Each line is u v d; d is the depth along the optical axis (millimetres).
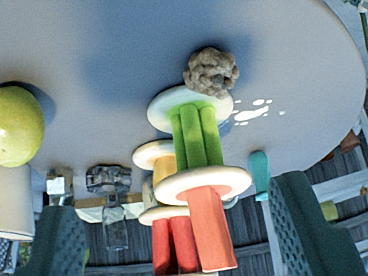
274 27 198
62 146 315
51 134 287
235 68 207
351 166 2077
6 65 183
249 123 331
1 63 180
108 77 224
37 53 182
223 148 384
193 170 207
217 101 259
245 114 308
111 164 381
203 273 276
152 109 257
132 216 601
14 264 1028
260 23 193
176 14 177
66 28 169
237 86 262
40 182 409
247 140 373
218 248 197
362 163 1429
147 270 2168
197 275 271
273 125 344
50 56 189
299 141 404
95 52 196
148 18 177
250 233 2118
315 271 58
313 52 227
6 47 167
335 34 207
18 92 190
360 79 273
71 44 183
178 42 202
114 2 159
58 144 309
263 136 369
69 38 178
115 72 220
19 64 187
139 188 488
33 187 426
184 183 208
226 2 173
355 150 1470
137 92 249
